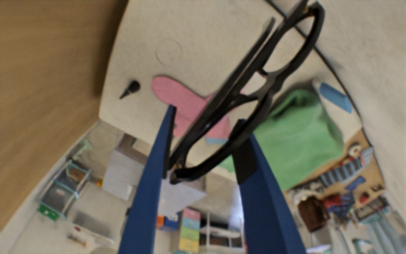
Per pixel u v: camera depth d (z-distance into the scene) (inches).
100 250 13.19
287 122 11.13
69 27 6.39
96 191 82.81
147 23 9.10
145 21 9.01
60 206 62.24
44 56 5.75
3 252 26.14
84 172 76.68
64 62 7.67
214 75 11.34
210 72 11.22
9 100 4.54
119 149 19.16
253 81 11.38
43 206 49.14
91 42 9.33
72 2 5.40
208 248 76.85
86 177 79.47
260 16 8.42
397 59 3.28
